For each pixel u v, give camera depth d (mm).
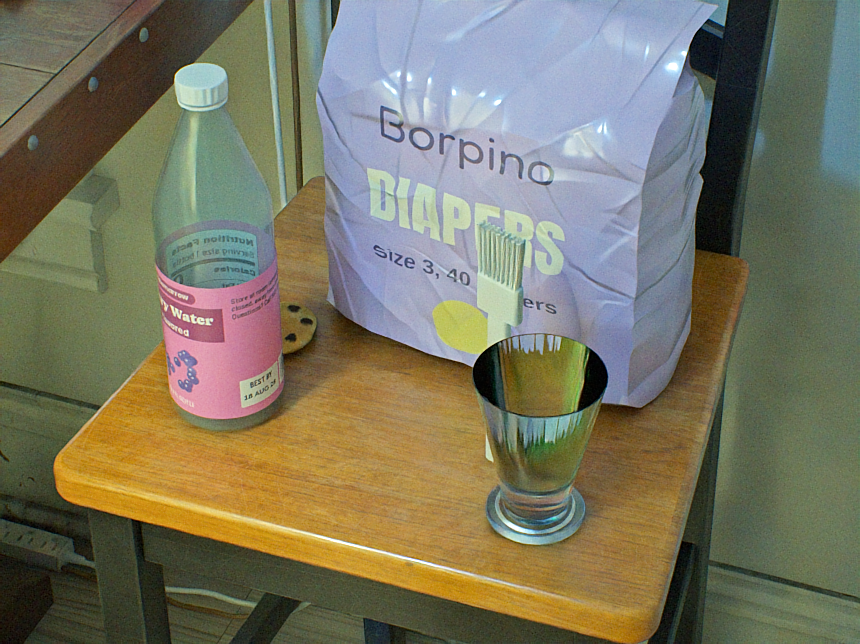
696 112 1301
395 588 1326
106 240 1948
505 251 1234
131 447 1358
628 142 1247
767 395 1760
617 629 1237
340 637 2052
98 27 1443
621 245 1290
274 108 1643
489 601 1263
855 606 1853
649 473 1333
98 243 1944
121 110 1450
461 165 1311
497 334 1273
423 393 1403
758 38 1451
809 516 1822
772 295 1696
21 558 2140
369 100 1325
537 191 1289
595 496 1315
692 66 1503
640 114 1250
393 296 1403
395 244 1375
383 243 1382
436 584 1271
